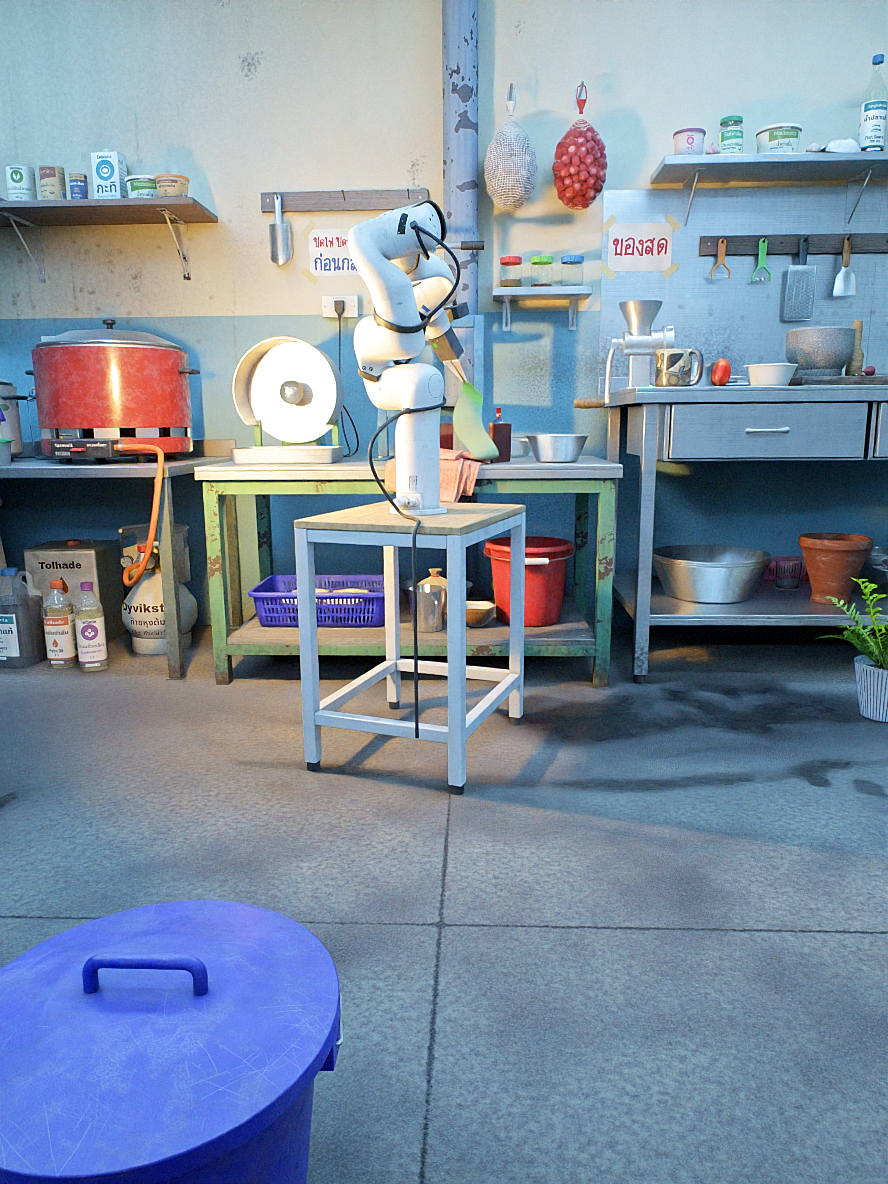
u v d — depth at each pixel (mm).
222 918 781
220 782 1731
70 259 2847
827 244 2716
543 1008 1057
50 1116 558
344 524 1639
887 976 1112
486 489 2232
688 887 1329
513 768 1790
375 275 1623
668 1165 833
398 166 2744
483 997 1079
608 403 2627
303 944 747
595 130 2579
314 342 2868
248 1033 628
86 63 2721
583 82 2562
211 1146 546
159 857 1433
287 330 2863
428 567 3008
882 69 2626
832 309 2772
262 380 2526
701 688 2312
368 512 1816
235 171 2768
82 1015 639
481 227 2770
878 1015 1040
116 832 1522
